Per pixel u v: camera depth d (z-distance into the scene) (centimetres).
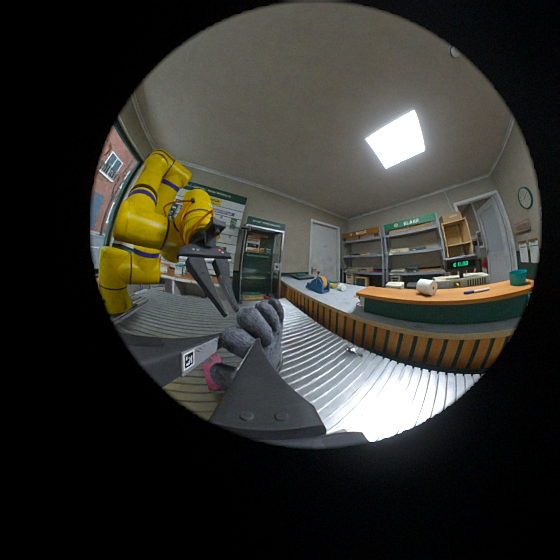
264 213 171.6
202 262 14.3
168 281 57.6
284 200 201.8
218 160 107.3
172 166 26.9
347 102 57.3
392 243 207.7
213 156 98.7
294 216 208.6
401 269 162.9
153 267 20.0
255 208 163.1
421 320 27.7
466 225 78.8
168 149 57.5
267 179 159.8
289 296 116.7
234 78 28.9
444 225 114.4
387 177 141.0
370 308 50.5
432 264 132.2
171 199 31.5
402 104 46.1
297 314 66.8
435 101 29.4
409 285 56.1
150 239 9.6
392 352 27.0
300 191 194.8
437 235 132.9
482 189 64.5
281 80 40.0
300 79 40.8
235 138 83.9
